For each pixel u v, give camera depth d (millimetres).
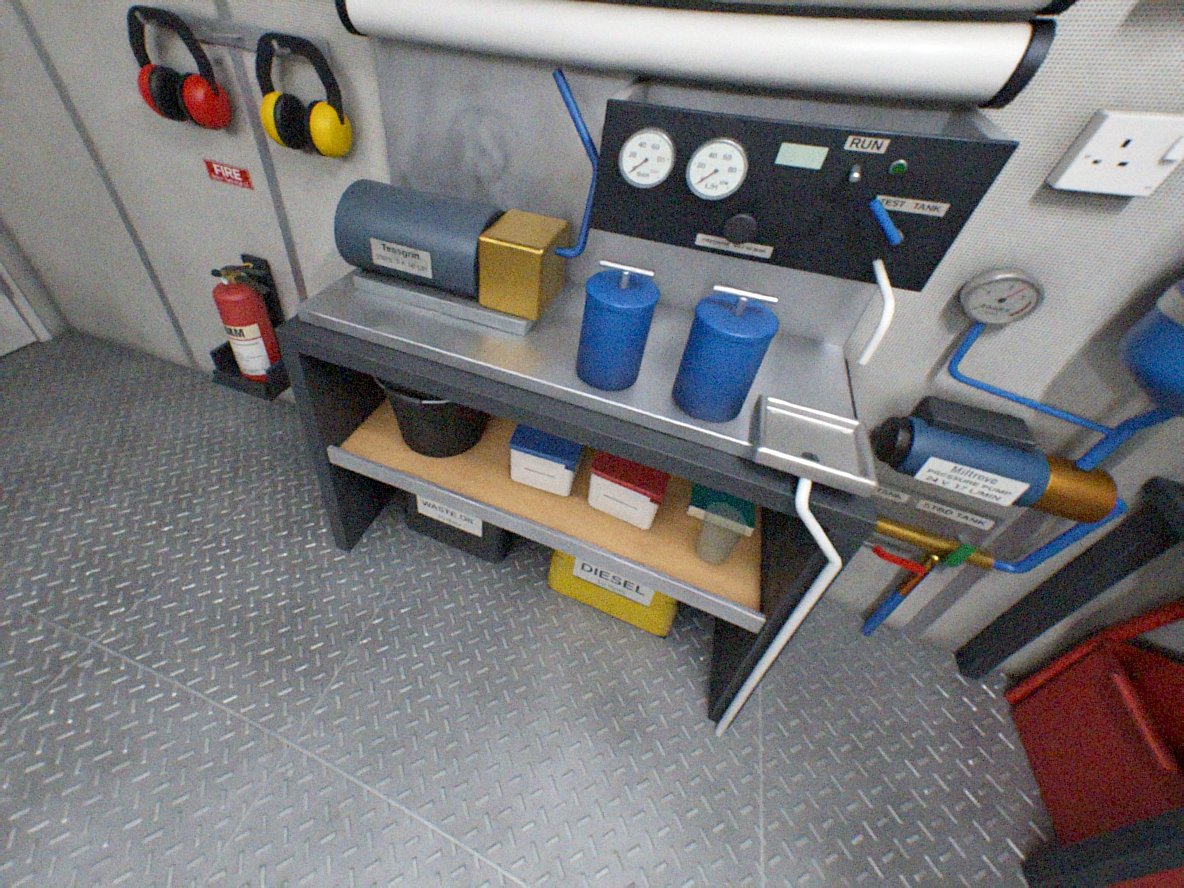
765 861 964
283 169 1222
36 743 1047
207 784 1000
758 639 907
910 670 1226
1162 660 1001
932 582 1183
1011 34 619
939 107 727
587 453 1189
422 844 947
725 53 701
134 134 1337
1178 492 880
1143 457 895
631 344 754
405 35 857
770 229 702
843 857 979
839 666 1217
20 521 1394
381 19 848
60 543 1349
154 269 1626
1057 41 673
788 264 718
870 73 663
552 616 1249
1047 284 806
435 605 1254
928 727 1144
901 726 1140
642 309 717
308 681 1124
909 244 656
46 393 1751
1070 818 1019
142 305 1763
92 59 1253
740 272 939
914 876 973
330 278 1367
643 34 724
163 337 1829
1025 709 1147
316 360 1008
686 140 680
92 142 1406
